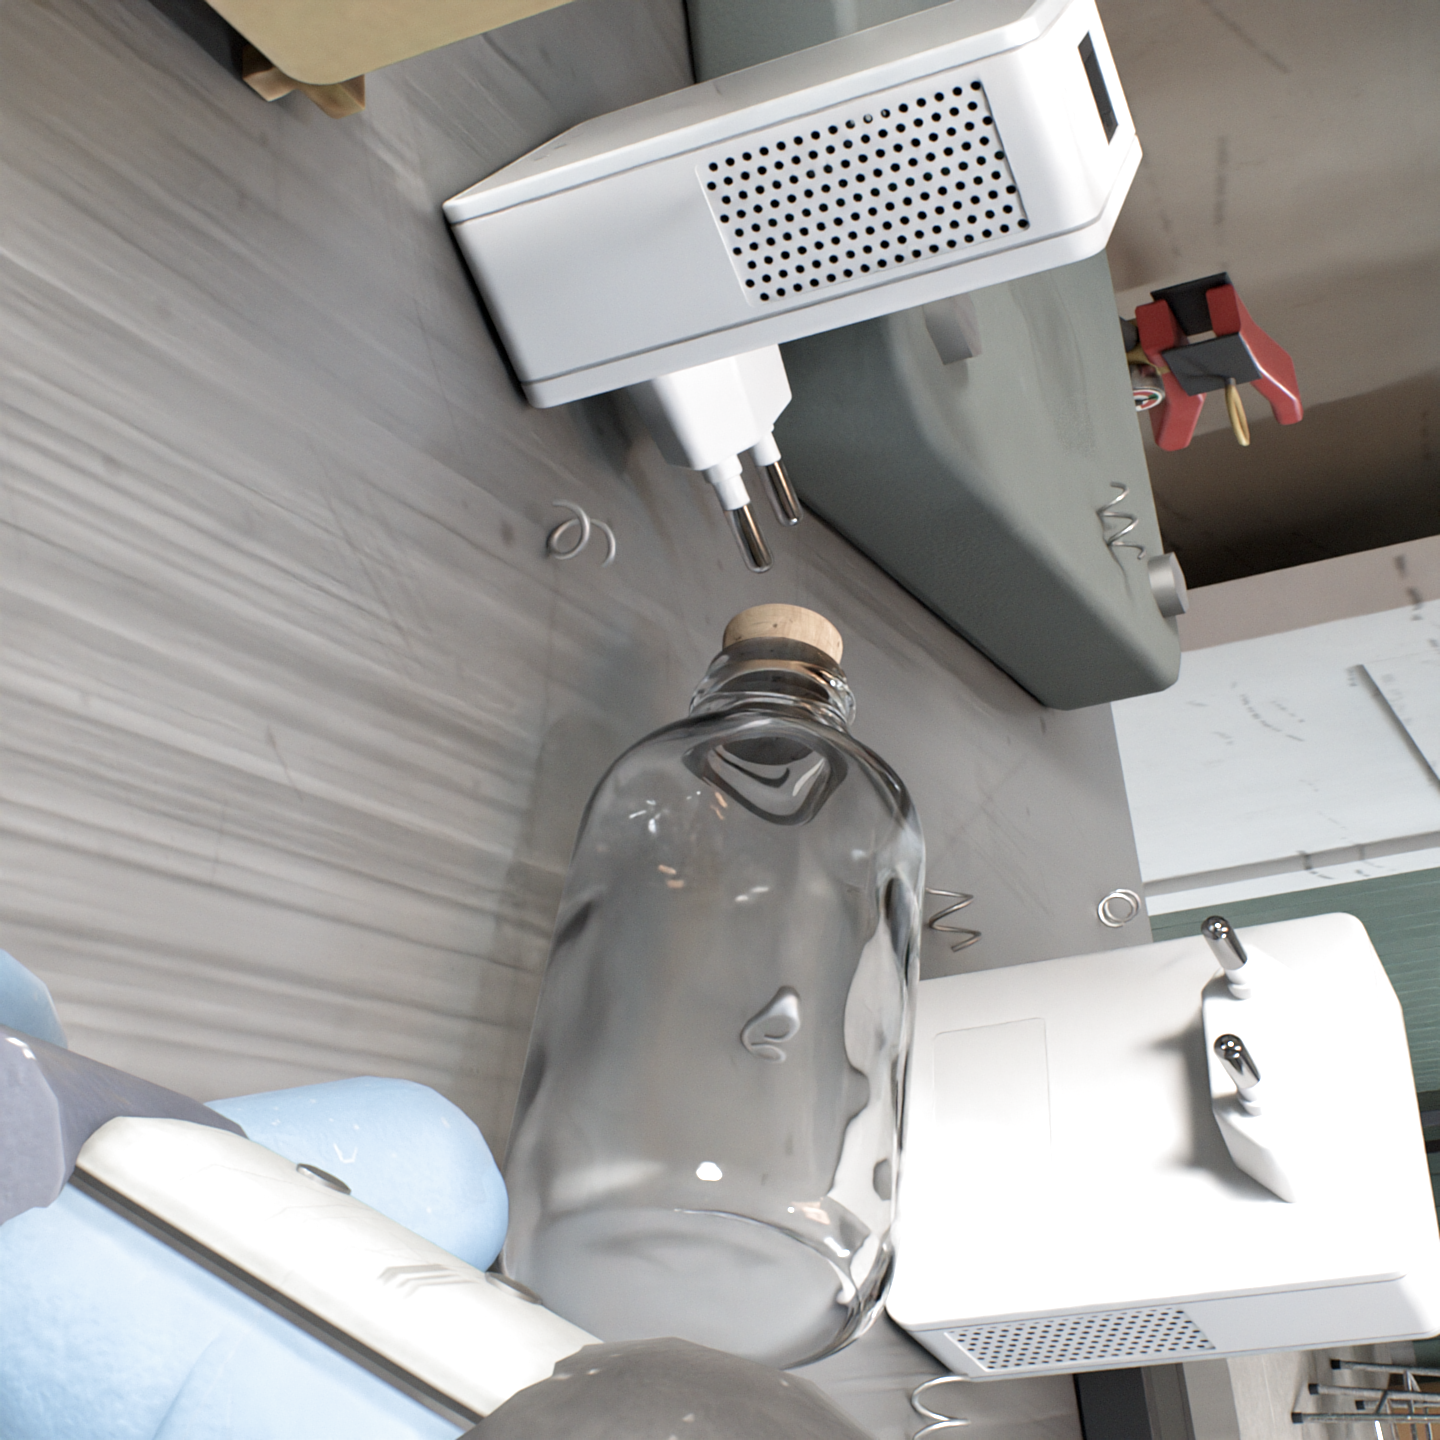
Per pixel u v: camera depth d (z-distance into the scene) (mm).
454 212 265
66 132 200
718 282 261
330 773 215
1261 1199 304
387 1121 119
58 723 179
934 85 245
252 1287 69
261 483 216
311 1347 67
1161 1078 321
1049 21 251
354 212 248
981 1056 336
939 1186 325
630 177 257
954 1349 323
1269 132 984
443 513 250
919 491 366
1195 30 903
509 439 271
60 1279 71
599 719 276
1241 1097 292
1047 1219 315
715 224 258
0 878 169
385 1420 66
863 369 343
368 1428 65
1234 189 1029
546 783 258
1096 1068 326
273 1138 115
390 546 237
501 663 255
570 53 321
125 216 205
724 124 252
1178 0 882
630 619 292
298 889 205
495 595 257
